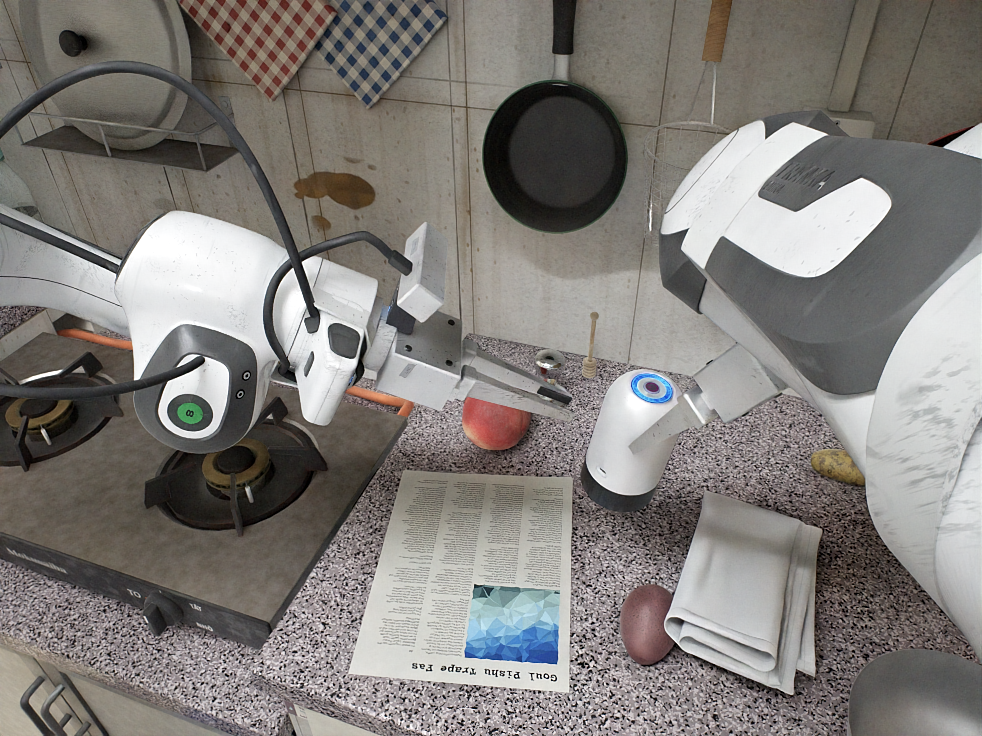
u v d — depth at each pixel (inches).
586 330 43.24
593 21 33.06
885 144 7.79
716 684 27.66
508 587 31.17
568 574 31.65
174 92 40.75
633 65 33.59
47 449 42.47
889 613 29.93
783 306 7.24
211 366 20.76
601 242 39.48
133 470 40.07
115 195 49.92
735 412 19.68
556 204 37.90
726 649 25.93
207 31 38.54
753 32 31.16
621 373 42.73
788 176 9.37
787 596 28.60
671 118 34.41
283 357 21.71
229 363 20.82
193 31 40.35
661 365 42.89
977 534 5.07
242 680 34.11
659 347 42.20
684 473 36.32
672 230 12.81
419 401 23.17
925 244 5.83
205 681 34.10
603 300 41.61
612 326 42.45
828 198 7.81
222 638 35.85
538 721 26.66
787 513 34.19
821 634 29.23
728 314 12.66
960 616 5.49
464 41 35.58
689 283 12.58
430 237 22.15
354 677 28.12
